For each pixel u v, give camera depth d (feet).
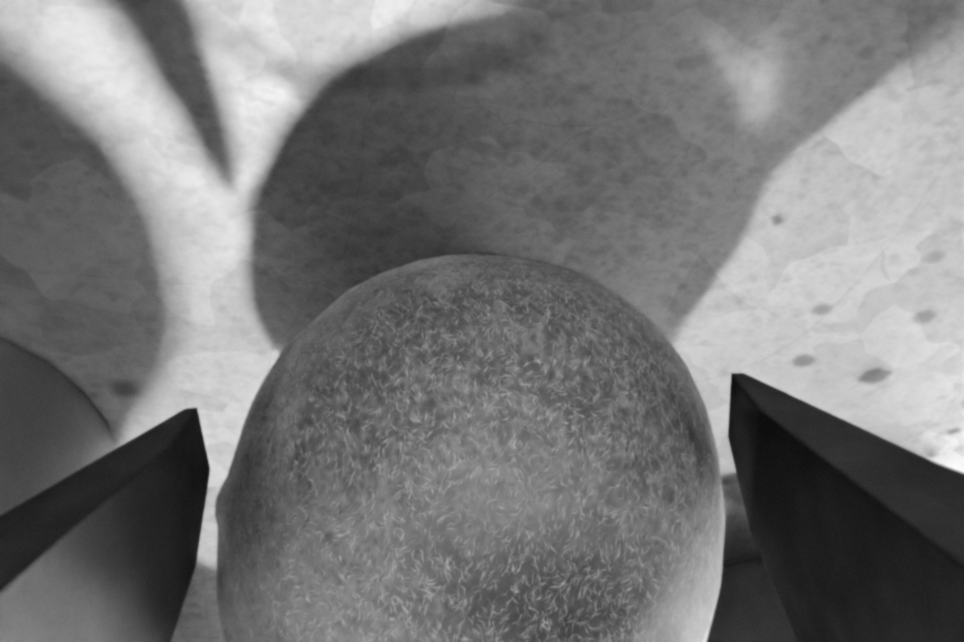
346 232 0.594
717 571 0.529
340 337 0.519
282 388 0.526
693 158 0.561
